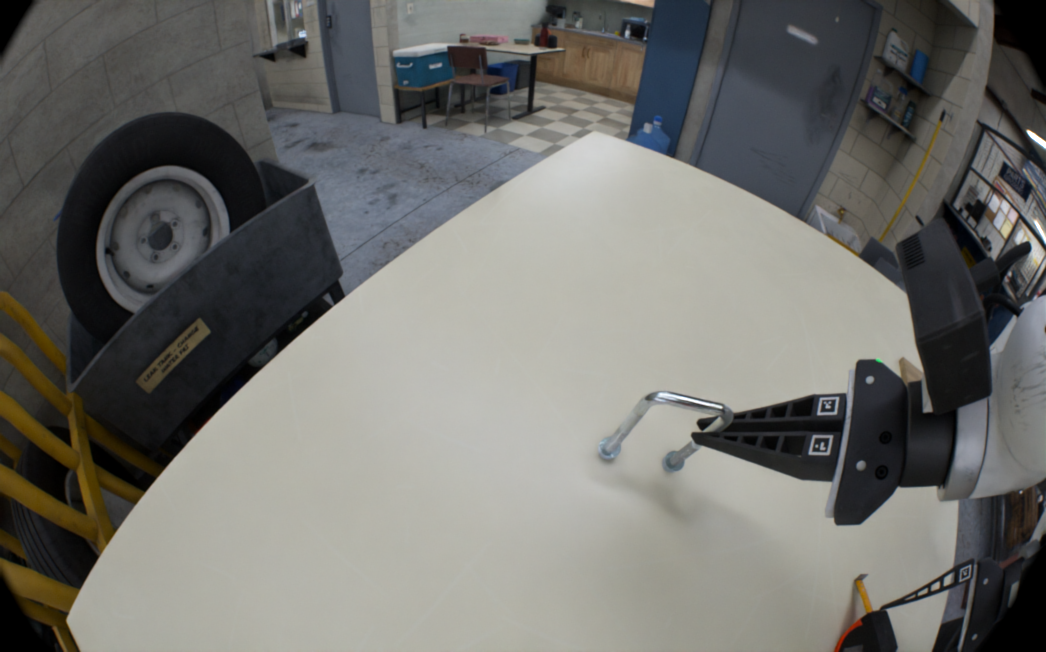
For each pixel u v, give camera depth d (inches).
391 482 10.45
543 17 156.86
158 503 7.90
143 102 20.29
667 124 95.77
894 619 4.49
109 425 28.38
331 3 97.92
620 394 13.07
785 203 88.34
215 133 23.33
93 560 8.94
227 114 32.32
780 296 17.35
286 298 36.54
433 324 14.85
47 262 14.78
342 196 86.98
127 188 17.31
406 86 110.05
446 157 102.66
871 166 61.37
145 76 18.50
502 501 10.33
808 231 23.13
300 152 109.73
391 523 9.55
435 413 12.24
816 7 43.61
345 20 102.09
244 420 11.13
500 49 107.82
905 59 31.77
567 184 23.29
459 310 15.43
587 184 23.50
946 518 6.64
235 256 28.26
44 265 14.37
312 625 6.81
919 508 7.88
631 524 9.85
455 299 15.84
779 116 73.15
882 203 60.57
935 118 31.12
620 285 16.97
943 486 2.60
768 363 14.19
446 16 110.15
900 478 3.65
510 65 152.22
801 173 79.12
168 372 24.30
